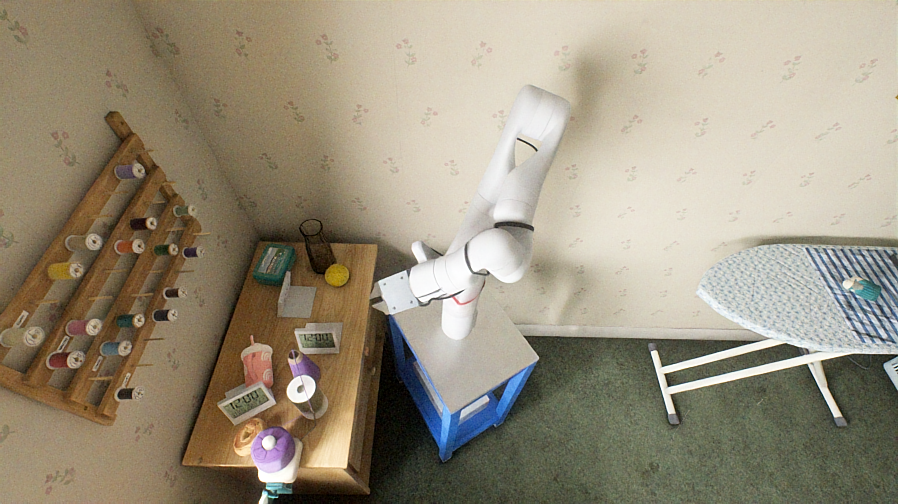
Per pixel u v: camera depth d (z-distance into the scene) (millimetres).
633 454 1849
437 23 903
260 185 1307
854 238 1507
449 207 1385
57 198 717
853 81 1007
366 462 1725
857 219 1422
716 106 1066
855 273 1371
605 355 2115
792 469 1839
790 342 1238
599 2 866
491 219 916
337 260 1437
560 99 808
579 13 884
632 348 2144
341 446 1096
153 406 978
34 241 678
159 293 937
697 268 1672
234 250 1342
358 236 1515
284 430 1002
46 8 687
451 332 1216
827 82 1010
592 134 1140
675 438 1895
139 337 876
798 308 1286
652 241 1529
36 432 691
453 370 1190
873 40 927
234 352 1232
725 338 2174
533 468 1800
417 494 1726
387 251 1590
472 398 1147
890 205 1364
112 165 794
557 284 1778
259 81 1017
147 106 928
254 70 994
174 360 1051
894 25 900
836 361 2147
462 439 1665
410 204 1374
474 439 1858
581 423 1917
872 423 1971
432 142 1165
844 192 1316
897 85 1015
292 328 1284
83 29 758
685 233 1489
